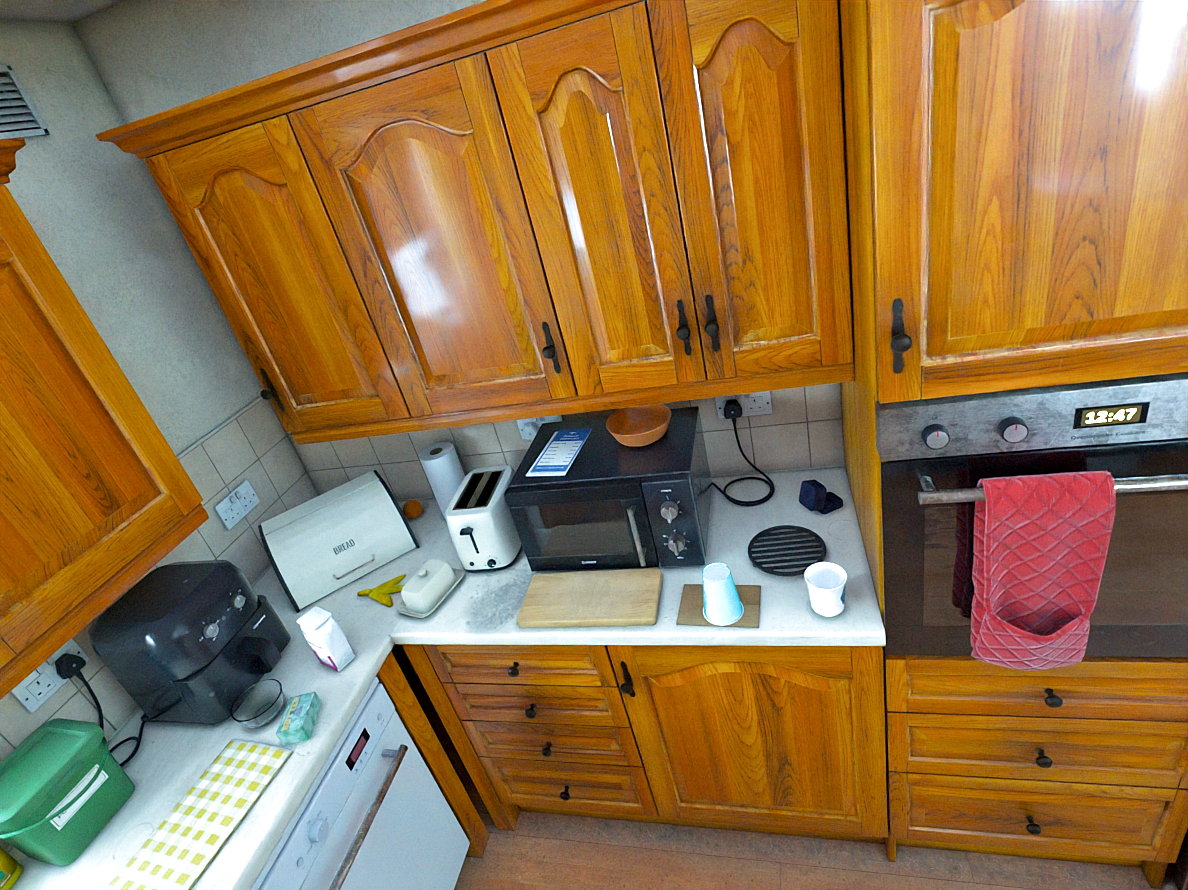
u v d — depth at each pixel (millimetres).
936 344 984
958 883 1634
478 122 1217
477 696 1718
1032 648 1068
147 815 1313
